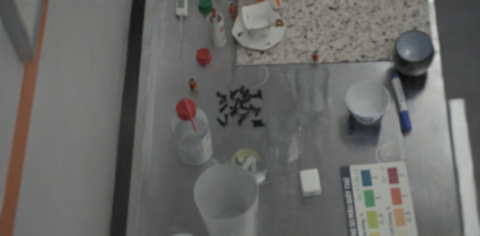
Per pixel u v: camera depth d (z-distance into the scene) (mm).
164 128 2082
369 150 2016
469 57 3224
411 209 1935
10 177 1321
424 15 2190
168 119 2094
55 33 1583
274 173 2003
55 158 1562
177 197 1990
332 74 2125
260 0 2243
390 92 2089
